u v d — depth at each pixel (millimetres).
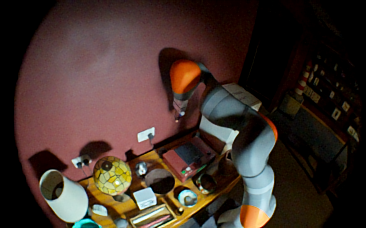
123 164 671
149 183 889
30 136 434
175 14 629
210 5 701
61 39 374
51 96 458
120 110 761
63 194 397
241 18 903
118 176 609
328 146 2529
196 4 652
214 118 569
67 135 605
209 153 1034
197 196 884
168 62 784
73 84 514
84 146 713
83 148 714
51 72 411
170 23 647
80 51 461
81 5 348
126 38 564
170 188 881
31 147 454
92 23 427
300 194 1645
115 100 708
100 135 755
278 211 1468
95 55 517
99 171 591
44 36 310
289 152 2292
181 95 726
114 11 454
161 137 1120
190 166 957
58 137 568
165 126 1077
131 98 767
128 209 742
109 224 634
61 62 425
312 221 1249
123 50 590
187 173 914
